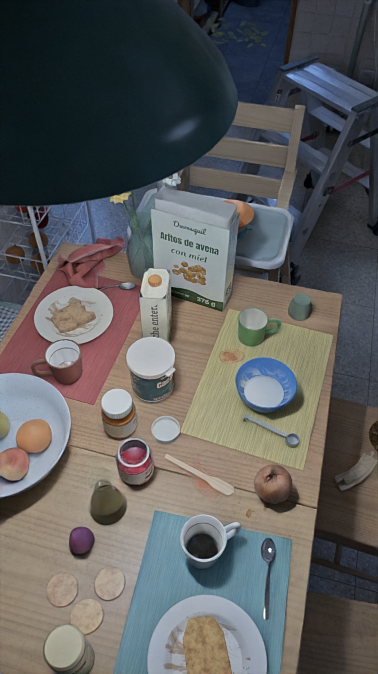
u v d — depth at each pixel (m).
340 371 2.190
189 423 1.181
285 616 0.945
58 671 0.792
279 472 1.038
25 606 0.951
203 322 1.366
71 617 0.937
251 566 0.994
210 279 1.317
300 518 1.054
